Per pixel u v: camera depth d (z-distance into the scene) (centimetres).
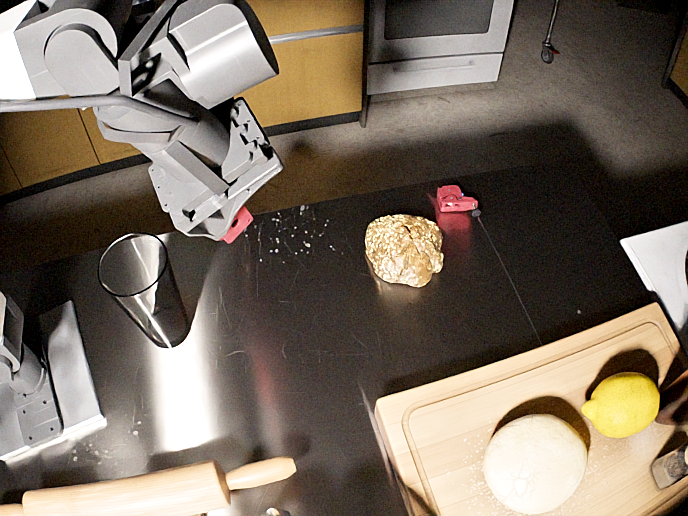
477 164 214.3
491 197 78.1
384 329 64.3
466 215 75.8
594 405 48.9
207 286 67.7
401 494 51.5
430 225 71.1
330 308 66.0
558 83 256.8
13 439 51.2
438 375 60.6
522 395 54.5
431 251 68.3
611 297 67.3
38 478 49.5
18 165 181.4
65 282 67.4
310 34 182.4
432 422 52.8
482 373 56.2
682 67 243.4
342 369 61.0
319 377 60.3
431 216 75.5
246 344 62.7
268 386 59.5
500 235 73.6
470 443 51.3
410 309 66.1
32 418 52.5
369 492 52.1
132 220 193.6
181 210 37.6
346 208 76.2
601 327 59.6
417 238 67.8
